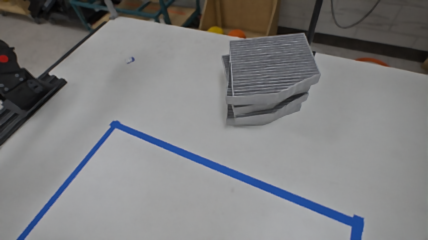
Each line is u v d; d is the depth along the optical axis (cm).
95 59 84.7
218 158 54.8
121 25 96.7
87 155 59.9
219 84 69.0
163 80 73.1
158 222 47.9
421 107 56.0
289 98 56.5
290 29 193.4
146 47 84.9
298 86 48.0
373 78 63.2
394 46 165.9
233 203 48.3
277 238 43.5
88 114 68.6
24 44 252.6
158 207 49.7
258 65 52.4
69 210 51.7
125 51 85.1
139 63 79.8
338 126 55.8
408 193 45.1
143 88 72.1
